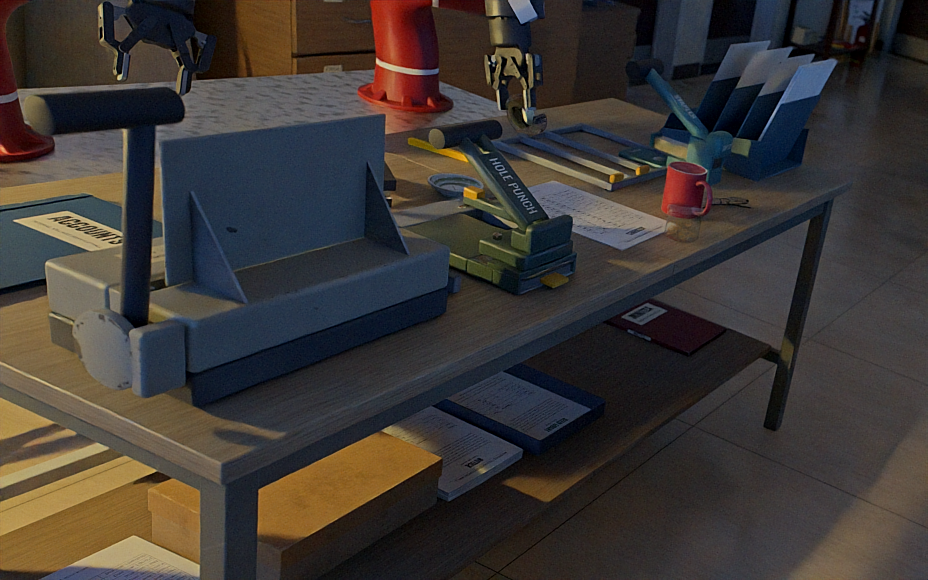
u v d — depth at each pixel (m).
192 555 1.671
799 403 3.117
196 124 2.093
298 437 1.189
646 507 2.472
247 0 3.374
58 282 1.195
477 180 1.980
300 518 1.662
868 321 3.818
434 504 1.917
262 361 1.235
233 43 3.452
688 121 2.320
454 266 1.645
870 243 4.646
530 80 1.981
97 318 1.115
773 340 3.483
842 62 8.877
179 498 1.650
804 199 2.427
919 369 3.533
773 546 2.443
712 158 2.306
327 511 1.689
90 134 1.929
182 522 1.650
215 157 1.187
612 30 5.156
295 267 1.304
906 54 9.986
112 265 1.212
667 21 6.592
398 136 2.177
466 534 1.860
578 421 2.221
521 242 1.609
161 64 3.244
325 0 3.397
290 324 1.253
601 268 1.791
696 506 2.520
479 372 1.524
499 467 2.041
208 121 2.123
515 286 1.609
